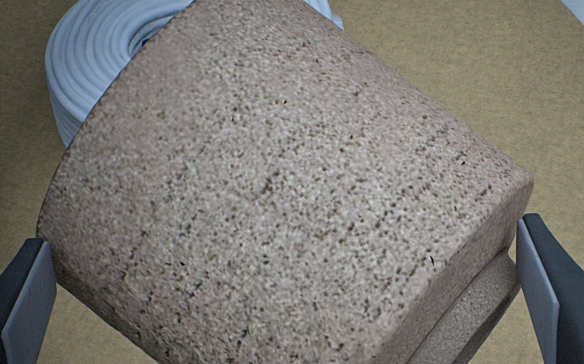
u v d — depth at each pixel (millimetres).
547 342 236
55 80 751
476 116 787
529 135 773
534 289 248
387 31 844
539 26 838
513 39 831
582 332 217
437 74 814
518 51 823
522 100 793
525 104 791
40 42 860
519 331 679
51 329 700
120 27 773
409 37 839
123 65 750
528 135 773
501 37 833
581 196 738
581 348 214
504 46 827
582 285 233
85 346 691
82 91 742
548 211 733
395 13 856
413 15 853
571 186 744
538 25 838
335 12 861
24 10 884
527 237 257
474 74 812
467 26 842
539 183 747
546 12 846
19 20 877
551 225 726
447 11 854
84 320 703
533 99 793
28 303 241
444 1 861
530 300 254
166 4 793
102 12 786
